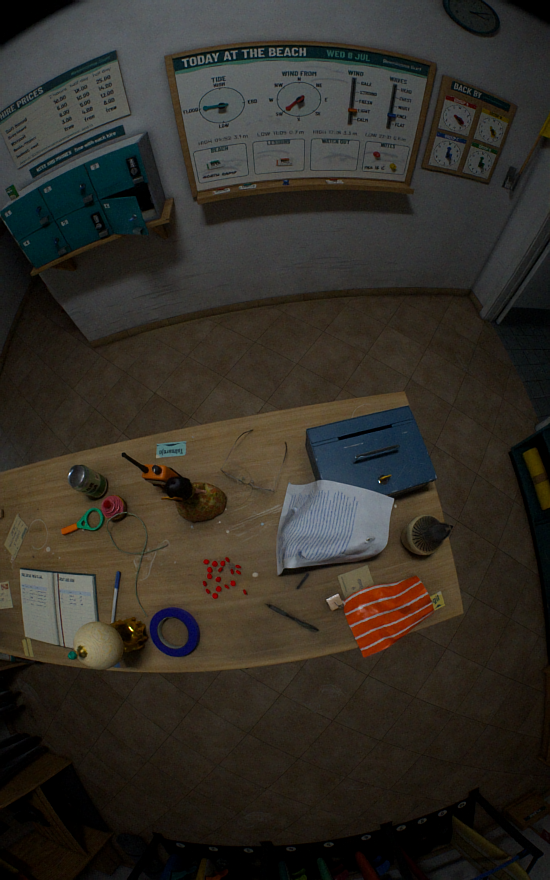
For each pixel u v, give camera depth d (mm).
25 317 2229
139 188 1040
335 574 690
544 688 1227
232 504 742
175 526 724
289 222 1475
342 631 647
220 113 761
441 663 1367
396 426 706
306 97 732
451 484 1696
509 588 1485
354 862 774
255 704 1313
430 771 1106
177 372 1933
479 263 1856
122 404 1864
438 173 1155
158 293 1765
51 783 889
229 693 1332
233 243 1549
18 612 622
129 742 1171
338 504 648
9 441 1789
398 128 889
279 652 631
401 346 2002
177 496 561
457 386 1907
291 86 668
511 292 1772
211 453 783
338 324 2055
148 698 1294
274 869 753
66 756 1046
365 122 870
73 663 591
